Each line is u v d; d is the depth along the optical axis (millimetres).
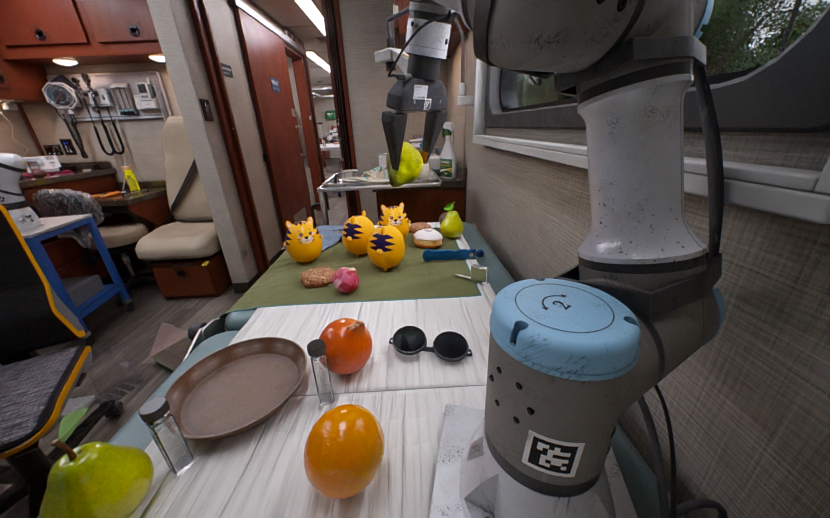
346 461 271
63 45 2060
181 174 2459
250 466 335
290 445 356
